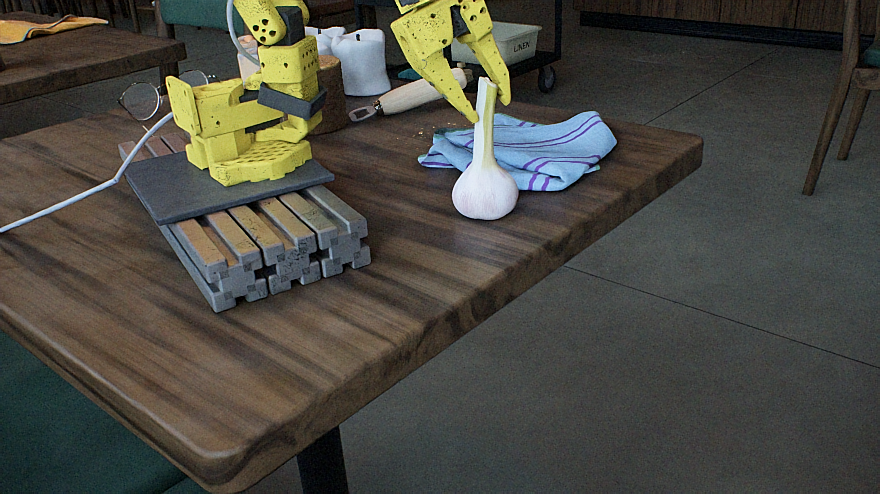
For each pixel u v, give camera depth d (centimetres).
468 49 343.2
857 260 206.5
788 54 397.6
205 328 53.5
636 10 454.2
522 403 161.4
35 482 82.7
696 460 143.9
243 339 52.0
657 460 144.5
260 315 54.6
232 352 50.7
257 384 47.4
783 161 270.7
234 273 54.6
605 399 161.0
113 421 91.0
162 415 45.3
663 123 313.8
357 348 50.2
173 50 140.0
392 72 340.4
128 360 50.5
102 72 131.3
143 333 53.4
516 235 63.5
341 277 58.9
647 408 157.8
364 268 59.9
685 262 210.7
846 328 179.0
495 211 65.3
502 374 170.6
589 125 79.0
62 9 571.2
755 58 394.6
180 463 44.8
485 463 146.3
